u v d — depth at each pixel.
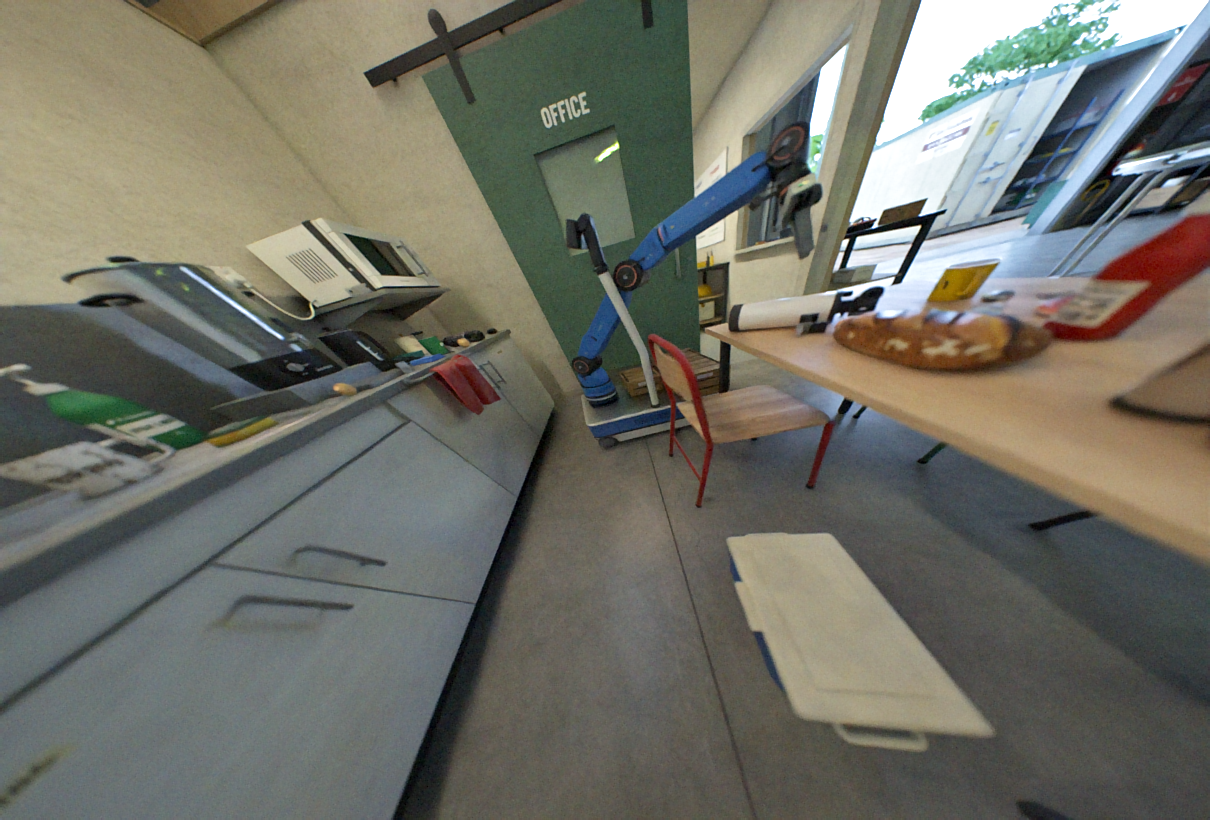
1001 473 0.826
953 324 0.361
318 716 0.405
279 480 0.453
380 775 0.452
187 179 0.816
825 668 0.400
